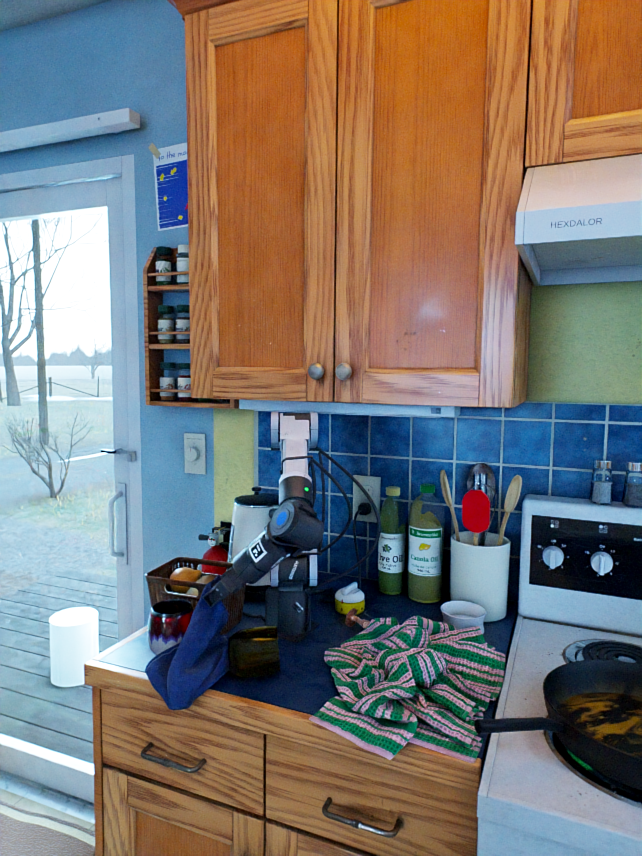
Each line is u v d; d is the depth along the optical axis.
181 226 1.622
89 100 1.705
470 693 0.942
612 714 0.888
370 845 0.886
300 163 1.144
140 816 1.070
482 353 1.033
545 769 0.791
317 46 1.101
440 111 1.036
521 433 1.318
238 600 1.208
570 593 1.229
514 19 0.970
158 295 1.647
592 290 1.247
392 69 1.062
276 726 0.914
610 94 0.935
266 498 1.384
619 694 0.943
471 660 1.023
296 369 1.179
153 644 1.056
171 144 1.613
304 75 1.126
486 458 1.352
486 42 0.998
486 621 1.243
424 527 1.317
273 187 1.170
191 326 1.261
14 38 1.790
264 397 1.208
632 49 0.919
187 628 1.027
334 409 1.188
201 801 1.002
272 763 0.941
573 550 1.218
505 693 0.967
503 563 1.240
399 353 1.100
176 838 1.042
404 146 1.065
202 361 1.257
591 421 1.263
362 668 0.992
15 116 1.816
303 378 1.170
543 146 0.969
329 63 1.095
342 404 1.180
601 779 0.772
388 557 1.373
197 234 1.235
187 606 1.112
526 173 0.965
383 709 0.855
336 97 1.098
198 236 1.235
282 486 1.014
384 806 0.872
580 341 1.264
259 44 1.156
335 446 1.494
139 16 1.616
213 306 1.238
